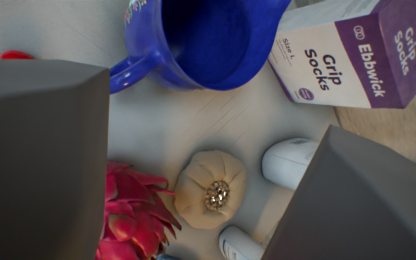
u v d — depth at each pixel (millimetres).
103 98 69
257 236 423
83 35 257
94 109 60
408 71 278
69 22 249
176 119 320
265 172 395
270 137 404
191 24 296
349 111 478
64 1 245
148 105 299
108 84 73
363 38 259
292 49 329
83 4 253
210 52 290
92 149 64
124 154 294
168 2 280
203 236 368
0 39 228
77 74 54
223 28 273
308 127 445
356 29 257
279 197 435
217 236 381
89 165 63
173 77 212
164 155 319
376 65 270
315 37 294
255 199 408
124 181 230
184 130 328
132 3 211
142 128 300
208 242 374
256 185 405
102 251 208
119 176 231
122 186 225
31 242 50
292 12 347
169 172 326
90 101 56
